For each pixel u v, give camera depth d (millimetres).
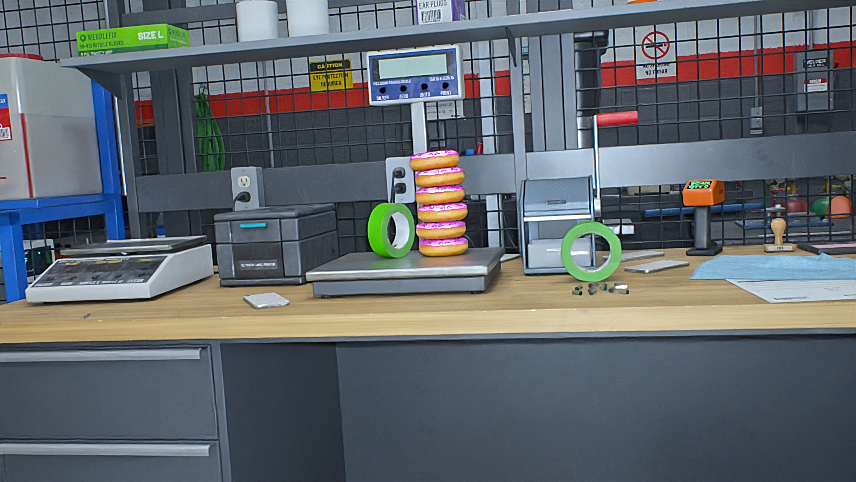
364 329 1425
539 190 1739
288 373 1854
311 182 2169
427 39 1946
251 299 1605
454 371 2135
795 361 1966
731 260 1761
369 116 5474
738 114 5019
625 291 1442
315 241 1877
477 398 2131
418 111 1827
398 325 1412
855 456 1964
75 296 1726
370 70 1814
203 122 5555
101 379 1584
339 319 1432
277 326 1456
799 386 1971
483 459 2146
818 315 1276
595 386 2067
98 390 1588
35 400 1618
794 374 1970
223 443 1547
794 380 1971
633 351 2039
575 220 1700
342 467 2206
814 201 4990
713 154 1963
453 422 2151
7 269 1896
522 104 2033
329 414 2119
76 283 1740
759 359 1982
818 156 1918
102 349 1567
